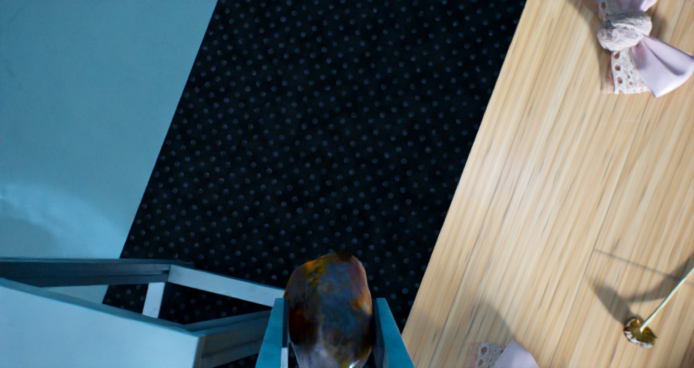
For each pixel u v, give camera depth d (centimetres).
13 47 180.3
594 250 52.7
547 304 53.1
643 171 52.5
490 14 151.1
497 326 53.8
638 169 52.6
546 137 54.4
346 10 159.1
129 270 132.4
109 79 172.4
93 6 175.8
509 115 55.3
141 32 171.7
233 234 159.8
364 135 154.9
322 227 154.9
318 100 158.4
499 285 54.1
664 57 51.8
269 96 161.4
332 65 158.5
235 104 163.2
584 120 53.9
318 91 158.6
